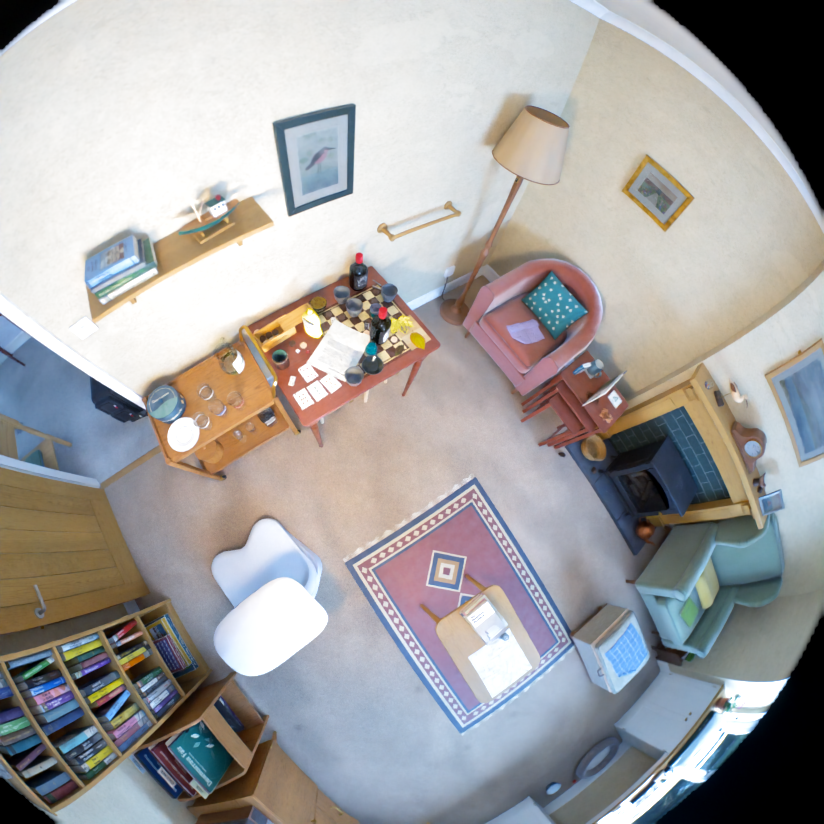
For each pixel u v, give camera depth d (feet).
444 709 5.055
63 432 6.735
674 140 2.503
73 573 3.971
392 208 4.535
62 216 1.955
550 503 6.566
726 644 3.413
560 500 6.589
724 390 3.688
